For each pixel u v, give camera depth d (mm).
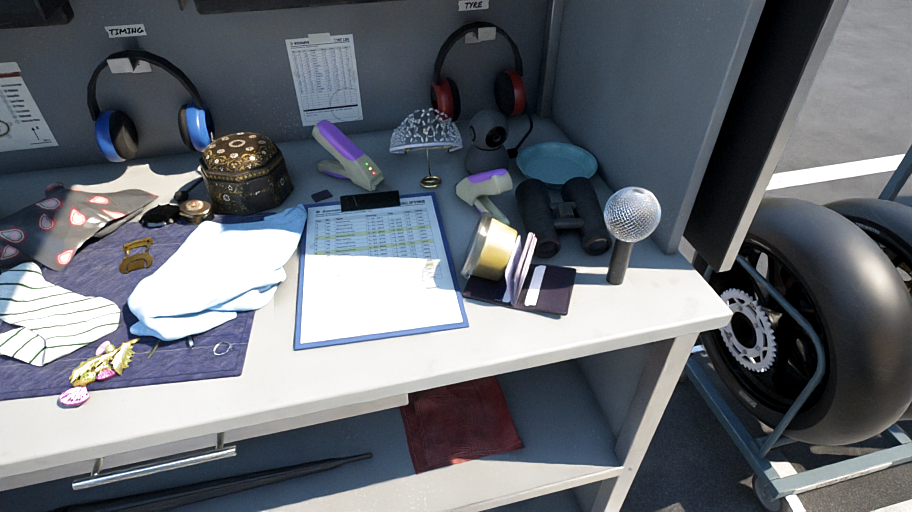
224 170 852
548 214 821
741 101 688
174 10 889
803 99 620
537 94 1155
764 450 1407
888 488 1562
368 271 783
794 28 593
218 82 978
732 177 727
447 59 1056
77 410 613
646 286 767
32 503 989
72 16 816
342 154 930
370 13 967
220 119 1022
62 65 900
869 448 1657
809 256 1162
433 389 1156
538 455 1061
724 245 767
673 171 763
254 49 958
